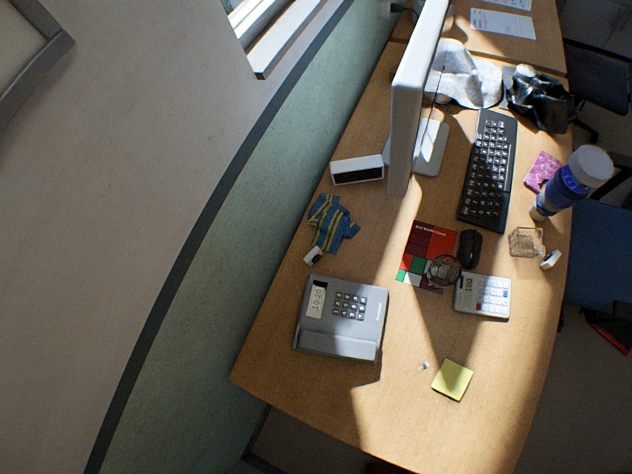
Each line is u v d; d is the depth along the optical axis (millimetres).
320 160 866
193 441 648
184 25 297
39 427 247
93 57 219
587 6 1384
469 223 688
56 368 267
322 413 596
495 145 744
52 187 227
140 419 433
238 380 666
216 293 571
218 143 440
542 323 555
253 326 715
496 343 568
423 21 391
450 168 763
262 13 490
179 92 334
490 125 767
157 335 434
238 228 575
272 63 462
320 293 646
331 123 850
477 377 550
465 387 541
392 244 719
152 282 397
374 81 959
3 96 156
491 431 494
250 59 472
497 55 898
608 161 414
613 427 838
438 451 506
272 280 821
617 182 785
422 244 701
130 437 415
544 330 547
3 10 132
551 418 953
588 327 1055
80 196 258
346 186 814
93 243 288
